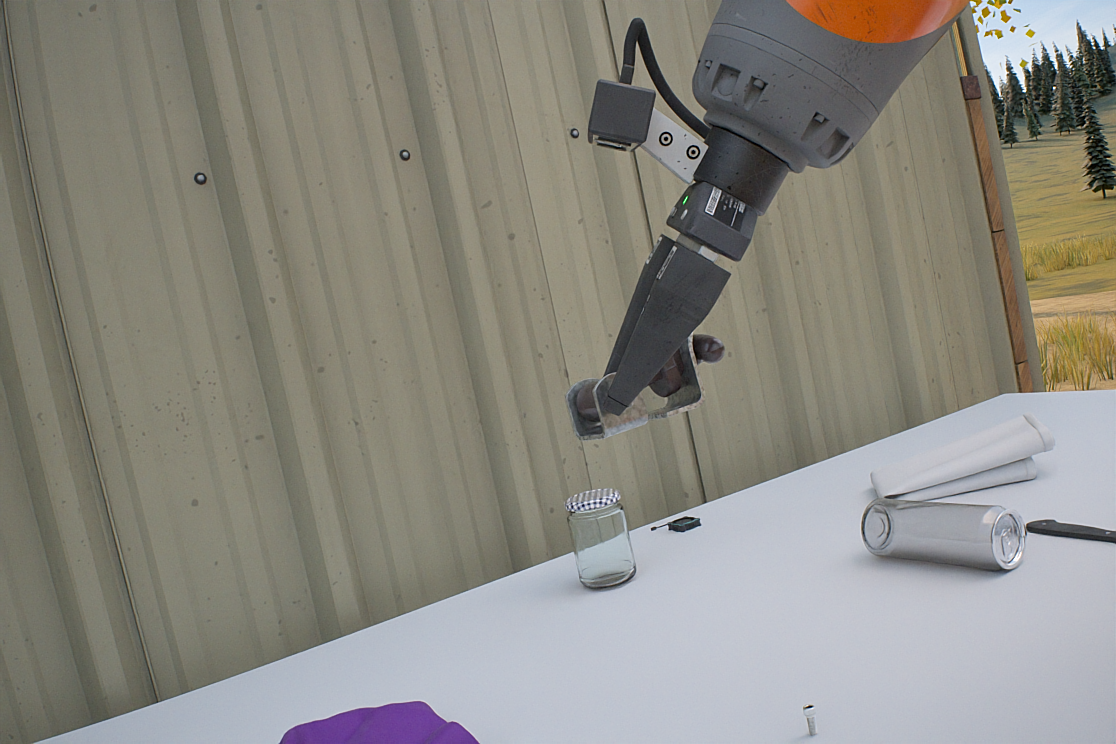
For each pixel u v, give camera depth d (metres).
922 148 2.001
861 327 1.881
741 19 0.499
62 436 1.159
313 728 0.873
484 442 1.470
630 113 0.482
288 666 1.187
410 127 1.434
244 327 1.301
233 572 1.280
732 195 0.524
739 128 0.513
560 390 1.538
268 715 1.032
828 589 1.045
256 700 1.088
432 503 1.424
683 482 1.618
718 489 1.692
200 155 1.283
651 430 1.624
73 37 1.207
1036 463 1.358
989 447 1.272
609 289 1.599
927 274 1.984
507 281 1.504
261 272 1.284
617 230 1.596
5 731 1.130
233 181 1.276
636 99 0.480
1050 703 0.690
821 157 0.515
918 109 2.001
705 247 0.492
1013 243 2.090
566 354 1.552
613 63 1.624
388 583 1.386
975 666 0.784
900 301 1.906
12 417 1.154
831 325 1.841
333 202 1.367
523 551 1.472
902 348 1.918
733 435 1.716
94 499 1.197
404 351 1.413
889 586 1.013
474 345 1.452
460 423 1.453
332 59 1.379
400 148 1.425
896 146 1.956
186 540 1.252
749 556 1.224
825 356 1.831
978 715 0.703
